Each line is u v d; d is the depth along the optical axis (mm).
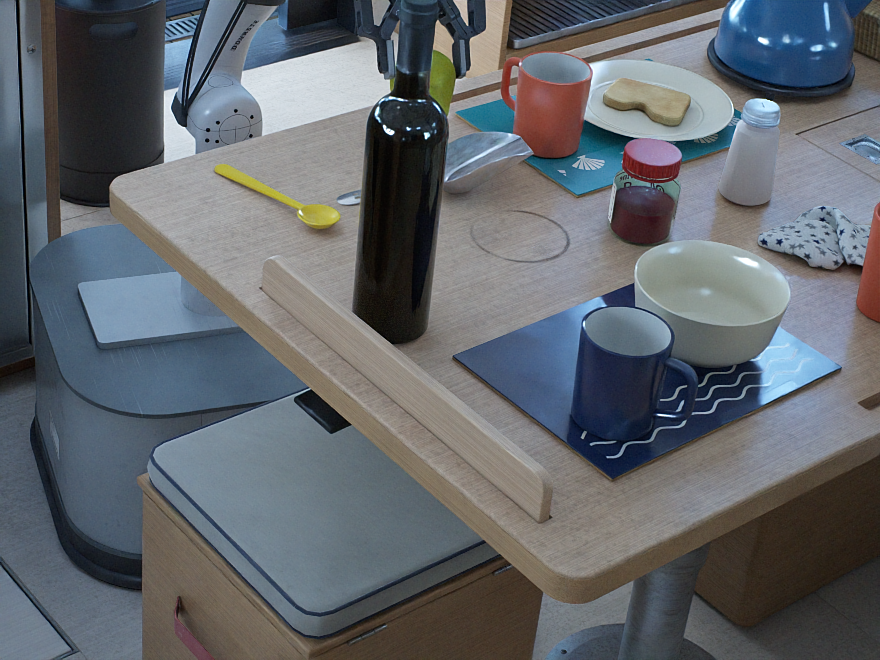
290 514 1992
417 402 1574
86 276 2553
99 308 2473
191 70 2260
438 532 1996
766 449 1594
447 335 1694
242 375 2394
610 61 2160
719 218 1922
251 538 1957
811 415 1643
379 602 1919
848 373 1704
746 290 1732
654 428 1596
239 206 1850
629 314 1586
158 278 2548
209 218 1826
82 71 3139
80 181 3260
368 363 1618
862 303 1787
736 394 1650
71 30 3099
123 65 3146
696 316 1739
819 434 1620
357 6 1881
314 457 2076
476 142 1928
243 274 1747
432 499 2038
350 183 1910
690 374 1534
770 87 2154
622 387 1538
